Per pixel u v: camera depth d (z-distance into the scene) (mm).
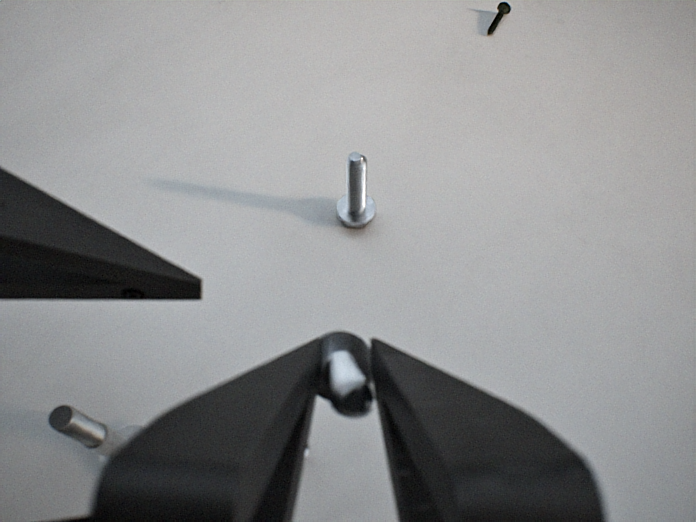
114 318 262
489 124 324
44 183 311
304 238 284
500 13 373
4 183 116
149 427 81
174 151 321
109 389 243
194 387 242
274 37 376
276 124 330
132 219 294
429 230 284
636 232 279
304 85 348
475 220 287
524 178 301
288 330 256
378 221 288
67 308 266
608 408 231
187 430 81
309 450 226
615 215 285
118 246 125
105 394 242
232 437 79
